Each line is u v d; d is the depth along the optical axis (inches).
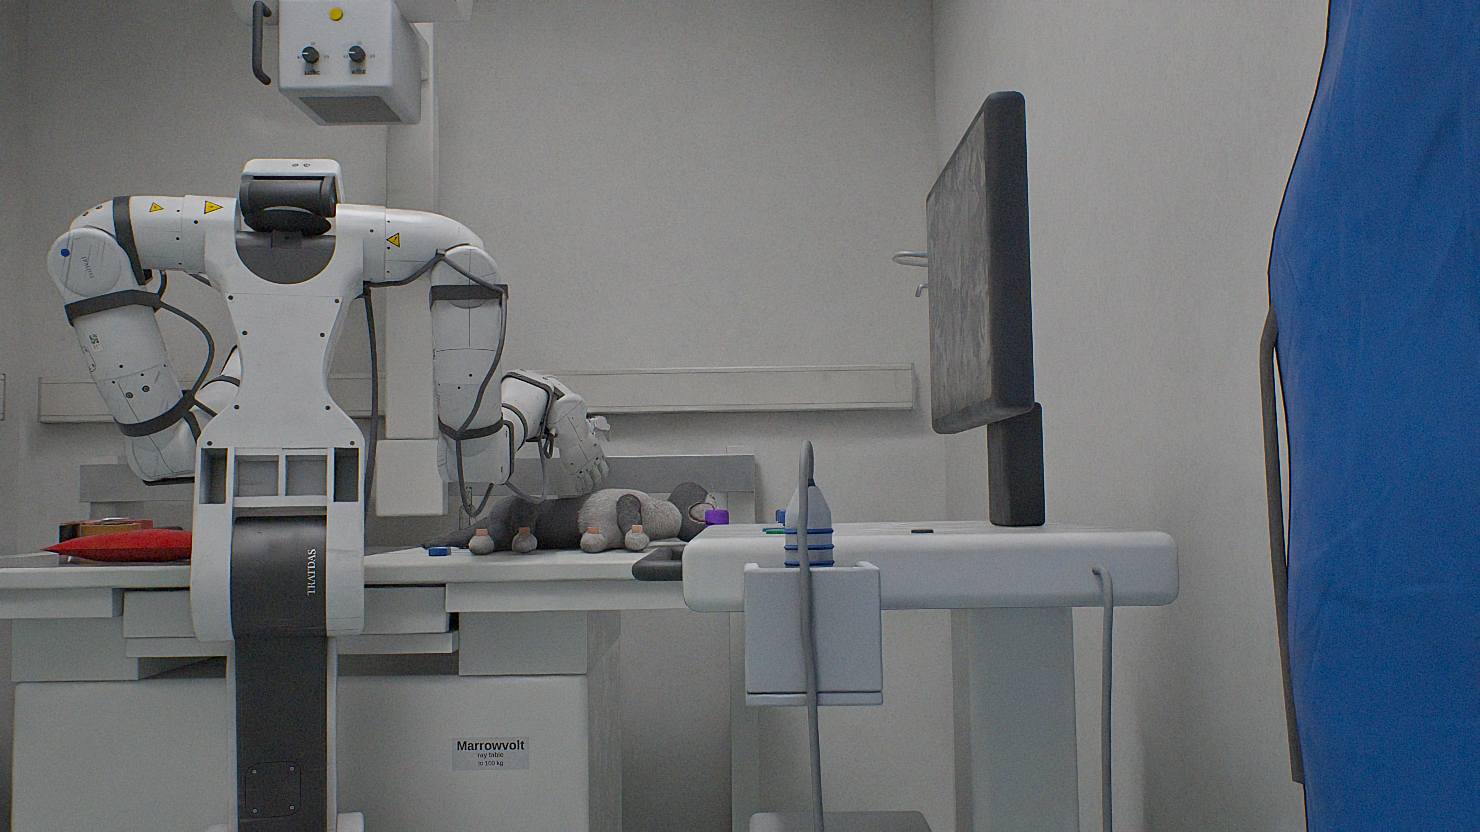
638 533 77.93
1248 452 41.56
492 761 72.28
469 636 72.77
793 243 106.74
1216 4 43.73
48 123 108.00
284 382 59.45
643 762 104.02
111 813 72.29
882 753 103.89
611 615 86.01
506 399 75.12
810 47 107.84
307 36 80.84
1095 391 59.62
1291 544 31.71
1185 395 47.43
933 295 52.08
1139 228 52.62
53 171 107.72
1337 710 29.12
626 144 107.43
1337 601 28.76
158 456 62.13
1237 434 42.47
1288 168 38.18
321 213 62.71
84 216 58.94
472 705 72.51
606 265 106.76
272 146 107.69
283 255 60.88
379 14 80.89
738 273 106.62
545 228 107.02
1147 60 51.24
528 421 74.83
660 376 104.20
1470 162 24.81
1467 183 24.97
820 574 34.10
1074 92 62.52
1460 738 25.66
